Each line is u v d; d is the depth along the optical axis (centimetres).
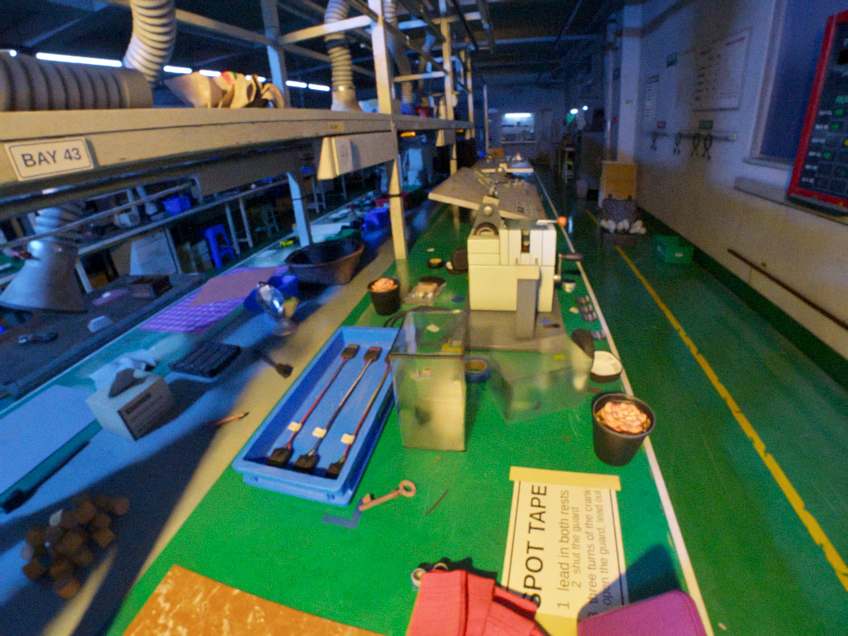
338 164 80.6
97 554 40.3
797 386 161.7
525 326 78.7
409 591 36.9
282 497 49.3
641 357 203.1
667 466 134.5
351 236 149.1
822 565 89.0
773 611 82.0
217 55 587.0
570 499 45.3
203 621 33.6
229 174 98.2
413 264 132.4
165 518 45.8
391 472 52.8
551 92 1177.9
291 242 174.2
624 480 46.6
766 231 222.5
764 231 224.8
